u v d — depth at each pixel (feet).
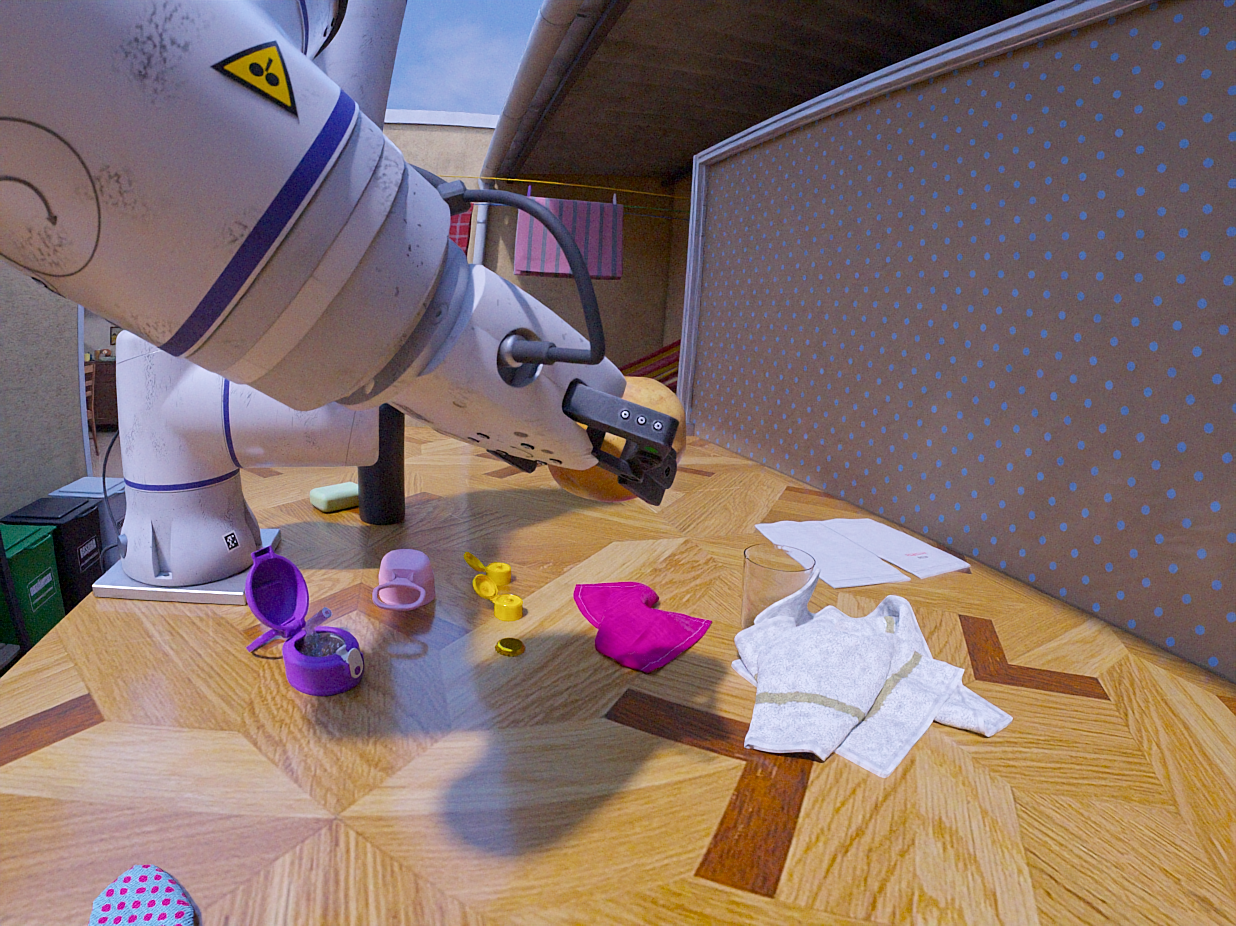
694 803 1.096
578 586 2.224
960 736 1.260
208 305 0.375
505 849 0.926
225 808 0.850
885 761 1.183
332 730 1.194
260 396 1.679
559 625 1.908
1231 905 0.536
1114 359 1.852
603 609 2.025
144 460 1.542
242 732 1.094
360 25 1.495
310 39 0.496
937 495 2.989
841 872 0.861
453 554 2.429
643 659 1.673
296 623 1.432
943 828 0.936
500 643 1.711
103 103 0.231
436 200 0.539
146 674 1.185
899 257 3.200
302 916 0.665
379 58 1.608
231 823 0.817
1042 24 1.754
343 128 0.402
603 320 12.615
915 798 1.048
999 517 2.538
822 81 6.140
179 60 0.259
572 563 2.461
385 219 0.462
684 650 1.793
